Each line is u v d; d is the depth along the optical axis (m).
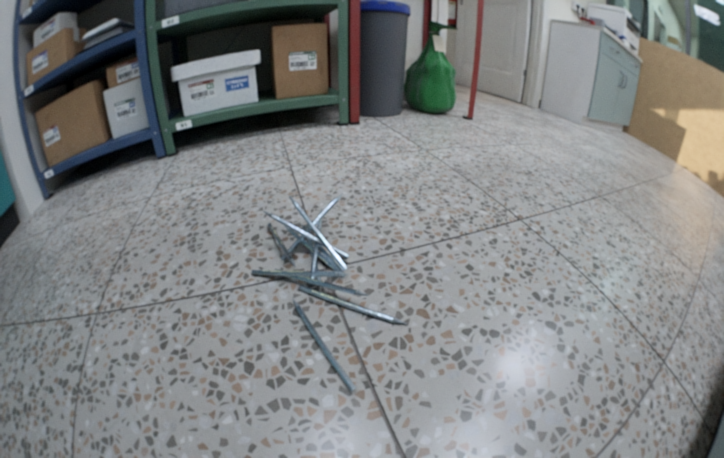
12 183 0.438
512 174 0.709
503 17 1.707
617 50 1.167
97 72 0.793
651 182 0.808
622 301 0.330
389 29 0.930
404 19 0.939
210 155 0.820
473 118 1.247
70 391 0.180
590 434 0.183
